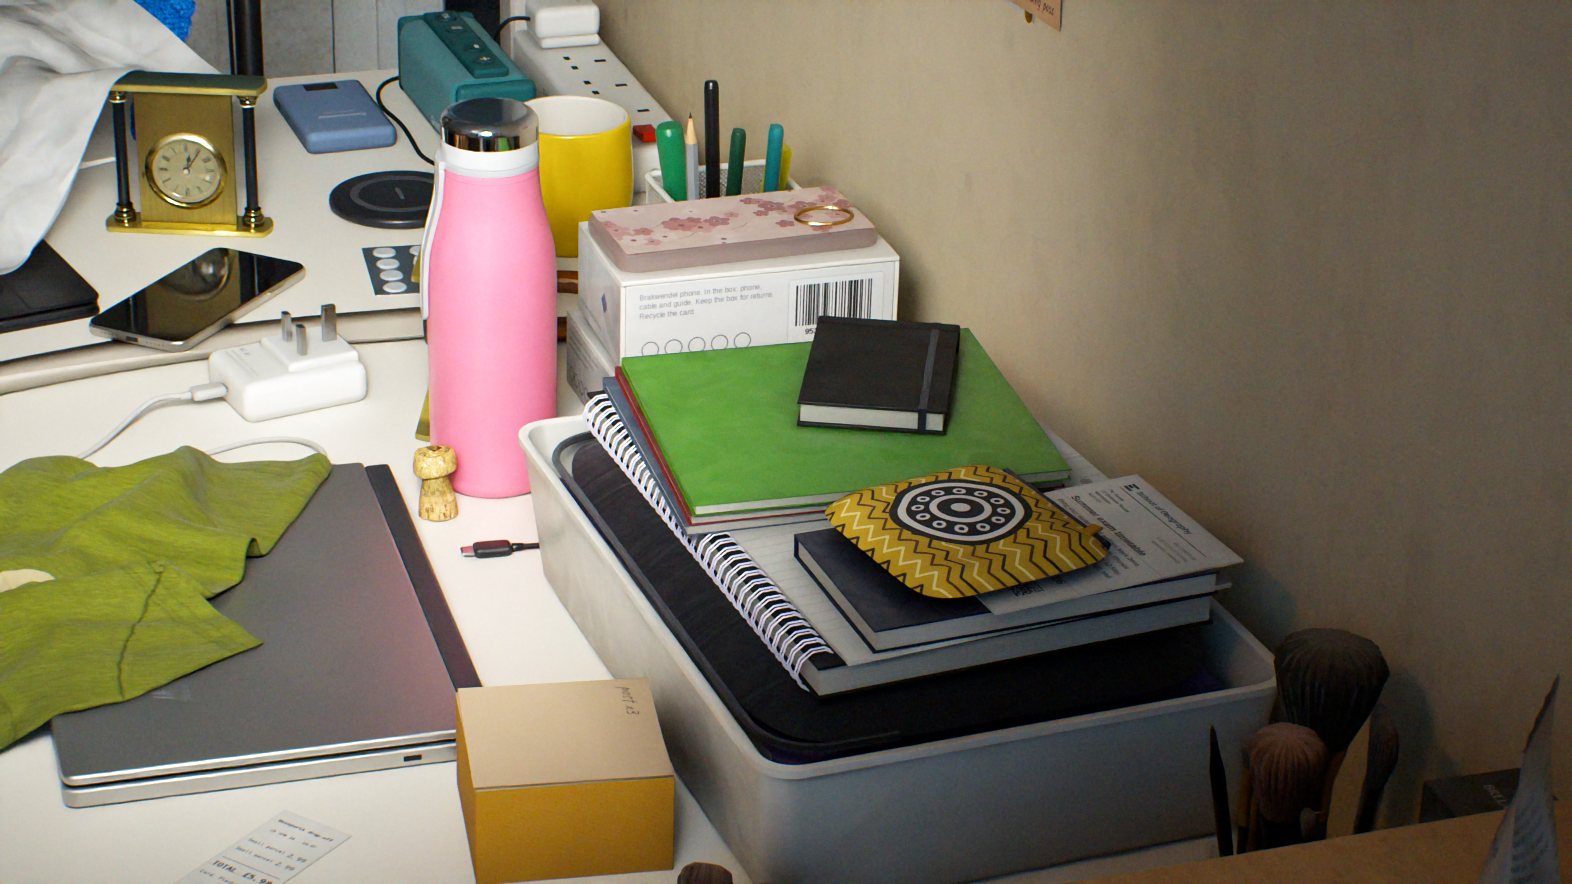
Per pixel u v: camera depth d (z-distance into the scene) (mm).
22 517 1741
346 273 2127
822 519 1578
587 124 2195
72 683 1593
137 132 2160
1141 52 1655
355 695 1599
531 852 1482
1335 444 1504
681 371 1690
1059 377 1806
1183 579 1508
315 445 1878
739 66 2292
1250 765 1388
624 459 1652
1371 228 1447
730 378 1683
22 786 1548
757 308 1874
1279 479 1563
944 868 1485
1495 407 1364
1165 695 1525
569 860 1488
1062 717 1504
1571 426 1309
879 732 1460
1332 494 1512
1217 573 1536
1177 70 1618
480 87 2282
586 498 1659
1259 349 1567
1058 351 1803
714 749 1492
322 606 1679
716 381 1680
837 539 1534
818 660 1459
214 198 2177
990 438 1624
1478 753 1411
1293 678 1415
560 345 2034
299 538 1747
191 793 1547
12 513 1745
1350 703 1411
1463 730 1421
